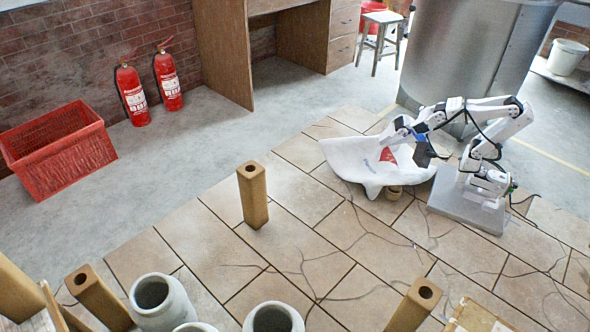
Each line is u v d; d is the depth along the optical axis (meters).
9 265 0.313
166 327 0.403
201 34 2.054
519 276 0.568
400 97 2.163
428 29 1.659
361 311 0.526
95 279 0.397
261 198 0.603
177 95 2.053
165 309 0.398
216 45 1.996
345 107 1.003
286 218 0.675
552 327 0.491
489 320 0.353
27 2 1.184
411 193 0.733
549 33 2.600
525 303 0.526
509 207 0.702
